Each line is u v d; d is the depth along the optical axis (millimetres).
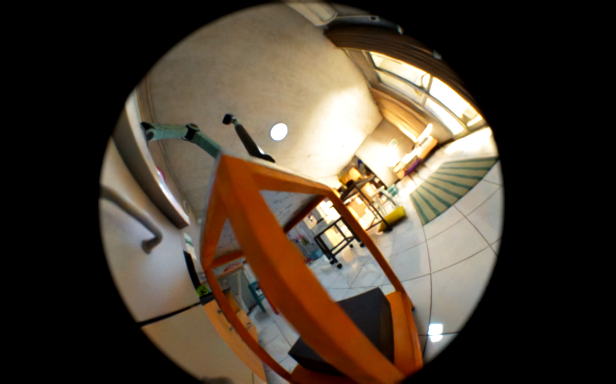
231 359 67
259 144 1795
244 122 1298
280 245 72
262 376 138
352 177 4950
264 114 1374
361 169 4757
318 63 952
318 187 278
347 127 2783
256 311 1235
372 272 682
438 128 1001
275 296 58
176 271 108
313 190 268
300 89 1275
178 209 166
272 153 2164
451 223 325
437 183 757
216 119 1004
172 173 1021
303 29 425
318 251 2694
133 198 53
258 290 3096
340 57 912
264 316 963
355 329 51
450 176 561
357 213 4211
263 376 141
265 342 471
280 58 734
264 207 87
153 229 59
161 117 479
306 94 1401
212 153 360
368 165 4356
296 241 3510
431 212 583
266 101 1209
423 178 1303
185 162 1103
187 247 1008
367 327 151
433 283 220
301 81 1155
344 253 1632
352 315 222
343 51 782
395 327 142
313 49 724
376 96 1807
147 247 60
